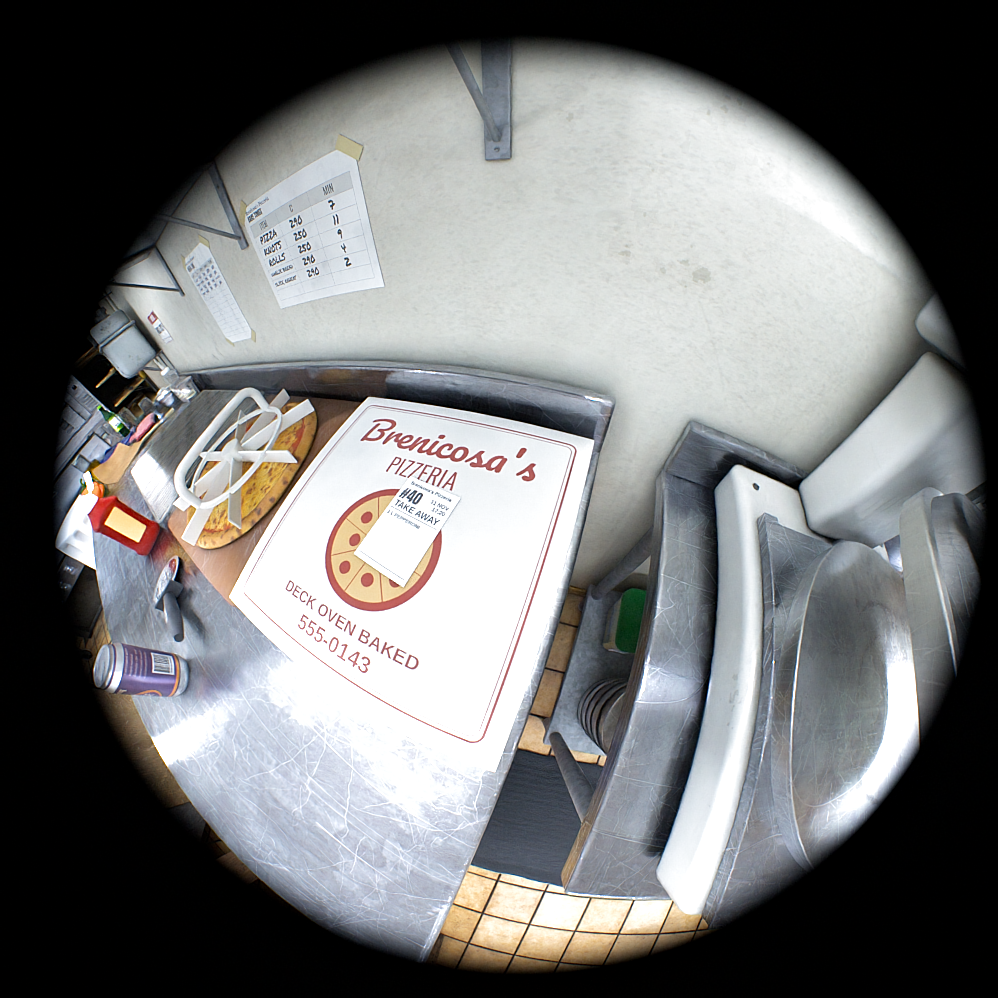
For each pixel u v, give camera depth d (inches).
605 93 2.64
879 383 5.55
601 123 3.56
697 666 9.83
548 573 9.86
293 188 5.75
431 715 7.10
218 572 10.05
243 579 8.93
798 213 3.34
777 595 7.36
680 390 11.72
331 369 15.44
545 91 2.91
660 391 12.26
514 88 2.90
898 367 4.47
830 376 6.99
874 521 6.86
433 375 14.03
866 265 3.04
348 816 5.43
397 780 6.71
